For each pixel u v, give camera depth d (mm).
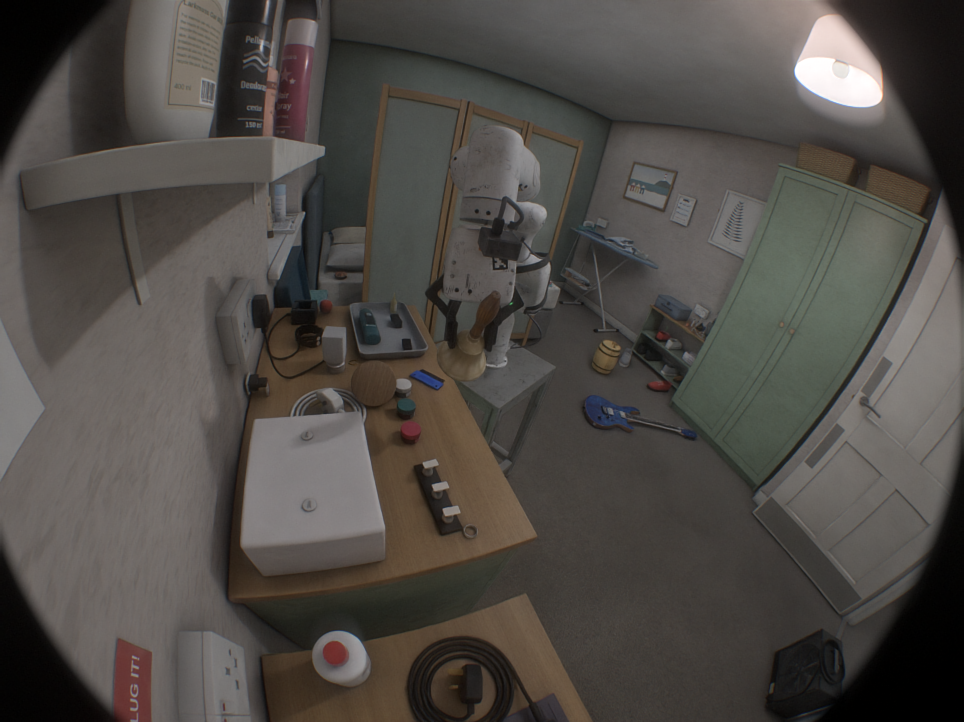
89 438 128
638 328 3302
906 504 683
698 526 1449
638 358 3060
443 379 734
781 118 1258
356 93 2299
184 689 127
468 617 431
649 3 852
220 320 404
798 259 1387
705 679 762
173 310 267
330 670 241
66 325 112
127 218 165
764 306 1642
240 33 173
